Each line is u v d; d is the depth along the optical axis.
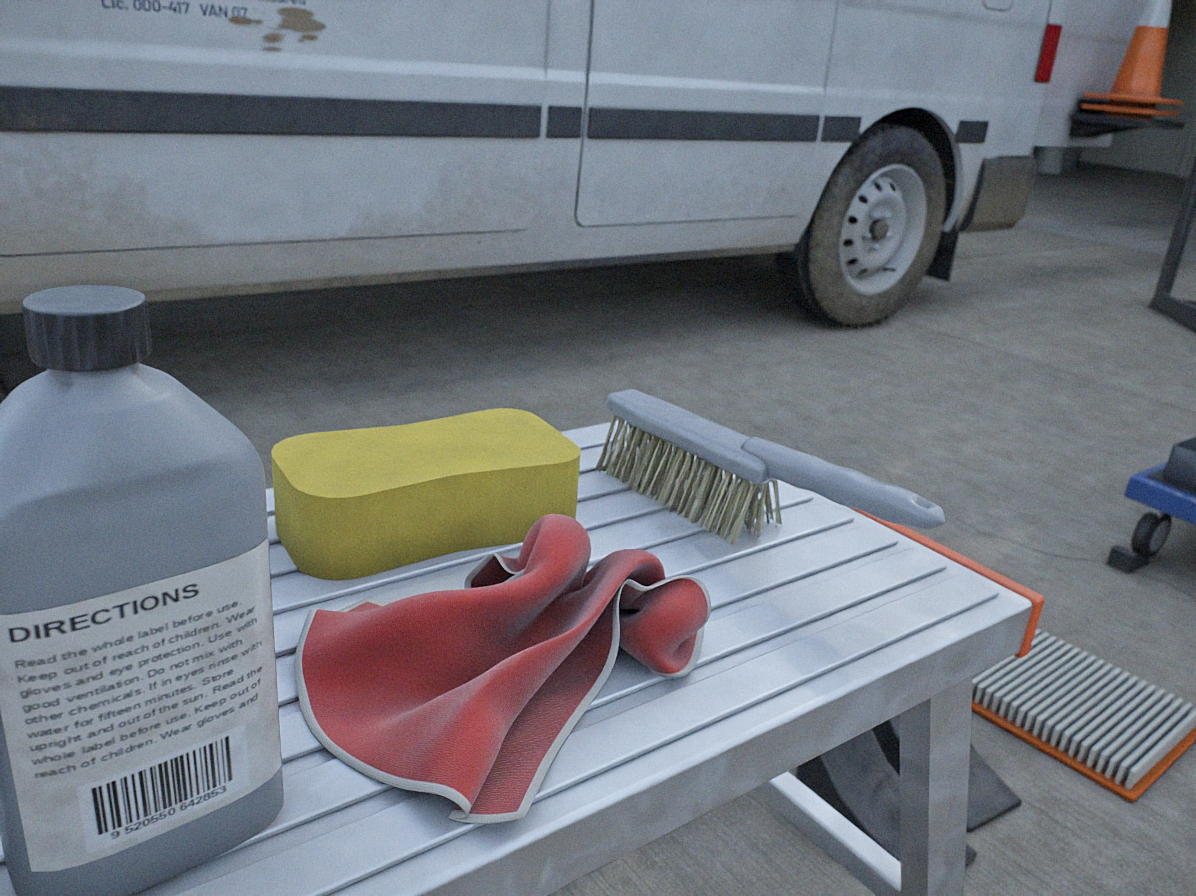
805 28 2.590
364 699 0.477
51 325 0.296
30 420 0.299
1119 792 1.198
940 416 2.471
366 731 0.454
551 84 2.199
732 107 2.531
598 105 2.289
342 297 3.110
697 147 2.513
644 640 0.507
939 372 2.832
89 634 0.317
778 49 2.559
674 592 0.520
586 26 2.205
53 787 0.330
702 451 0.676
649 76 2.351
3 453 0.296
